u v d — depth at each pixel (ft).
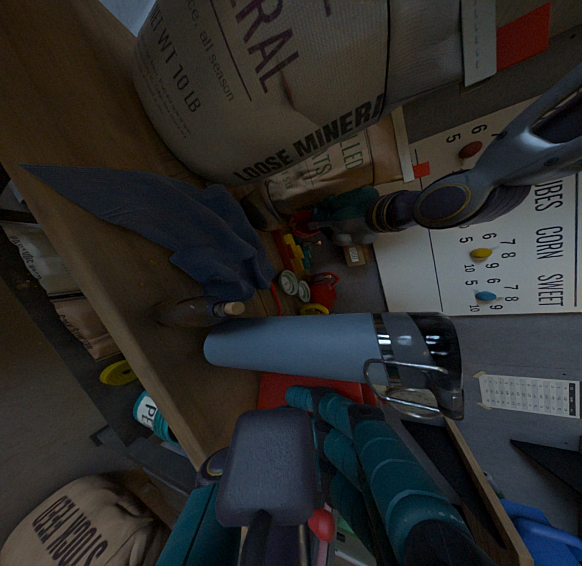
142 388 2.022
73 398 1.964
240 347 0.521
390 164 1.169
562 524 2.199
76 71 0.498
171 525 2.449
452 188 0.527
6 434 1.587
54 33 0.473
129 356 0.509
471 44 0.446
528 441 2.023
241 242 0.819
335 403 0.472
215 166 0.713
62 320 1.583
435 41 0.432
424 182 1.568
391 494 0.225
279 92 0.491
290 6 0.389
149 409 1.784
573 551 1.302
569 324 1.572
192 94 0.527
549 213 1.362
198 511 0.282
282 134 0.592
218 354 0.554
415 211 0.667
